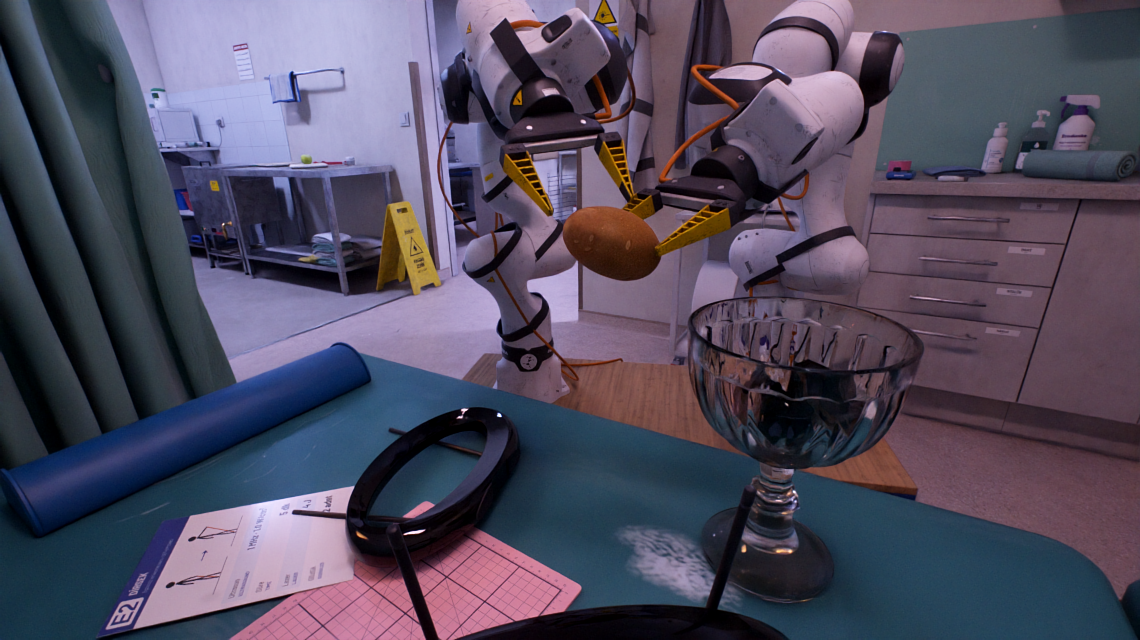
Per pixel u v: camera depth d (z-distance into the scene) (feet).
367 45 11.761
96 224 3.436
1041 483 5.108
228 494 2.089
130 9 15.523
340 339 9.382
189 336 4.103
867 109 2.863
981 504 4.853
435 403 2.756
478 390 2.886
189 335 4.101
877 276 5.895
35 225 3.213
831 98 1.718
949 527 1.803
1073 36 5.450
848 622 1.470
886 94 2.689
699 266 8.294
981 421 5.996
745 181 1.613
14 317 3.167
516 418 2.585
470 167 16.792
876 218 5.726
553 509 1.949
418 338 9.315
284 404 2.610
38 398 3.564
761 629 0.976
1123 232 4.772
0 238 3.022
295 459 2.307
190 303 4.046
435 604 1.556
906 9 6.066
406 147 12.109
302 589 1.617
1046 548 1.704
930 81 6.147
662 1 7.372
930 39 6.032
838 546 1.737
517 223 3.700
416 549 1.638
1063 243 5.006
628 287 9.062
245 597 1.592
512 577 1.643
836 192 3.027
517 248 3.451
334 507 1.963
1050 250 5.069
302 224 14.743
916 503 1.933
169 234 3.853
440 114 12.117
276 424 2.573
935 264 5.580
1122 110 5.435
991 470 5.321
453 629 1.475
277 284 13.162
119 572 1.722
